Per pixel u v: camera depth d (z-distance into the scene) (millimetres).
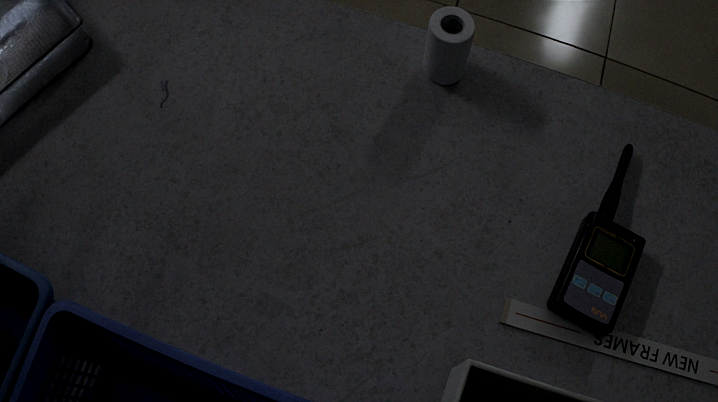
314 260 543
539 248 546
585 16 1649
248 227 554
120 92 605
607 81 1574
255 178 570
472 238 550
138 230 553
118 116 595
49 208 561
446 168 573
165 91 604
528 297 531
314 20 632
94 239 550
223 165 575
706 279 534
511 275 538
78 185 569
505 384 426
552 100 599
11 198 564
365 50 619
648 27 1641
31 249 546
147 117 594
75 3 648
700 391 498
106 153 581
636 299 529
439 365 511
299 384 506
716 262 539
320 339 519
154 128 590
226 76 609
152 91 604
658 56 1606
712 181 569
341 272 539
